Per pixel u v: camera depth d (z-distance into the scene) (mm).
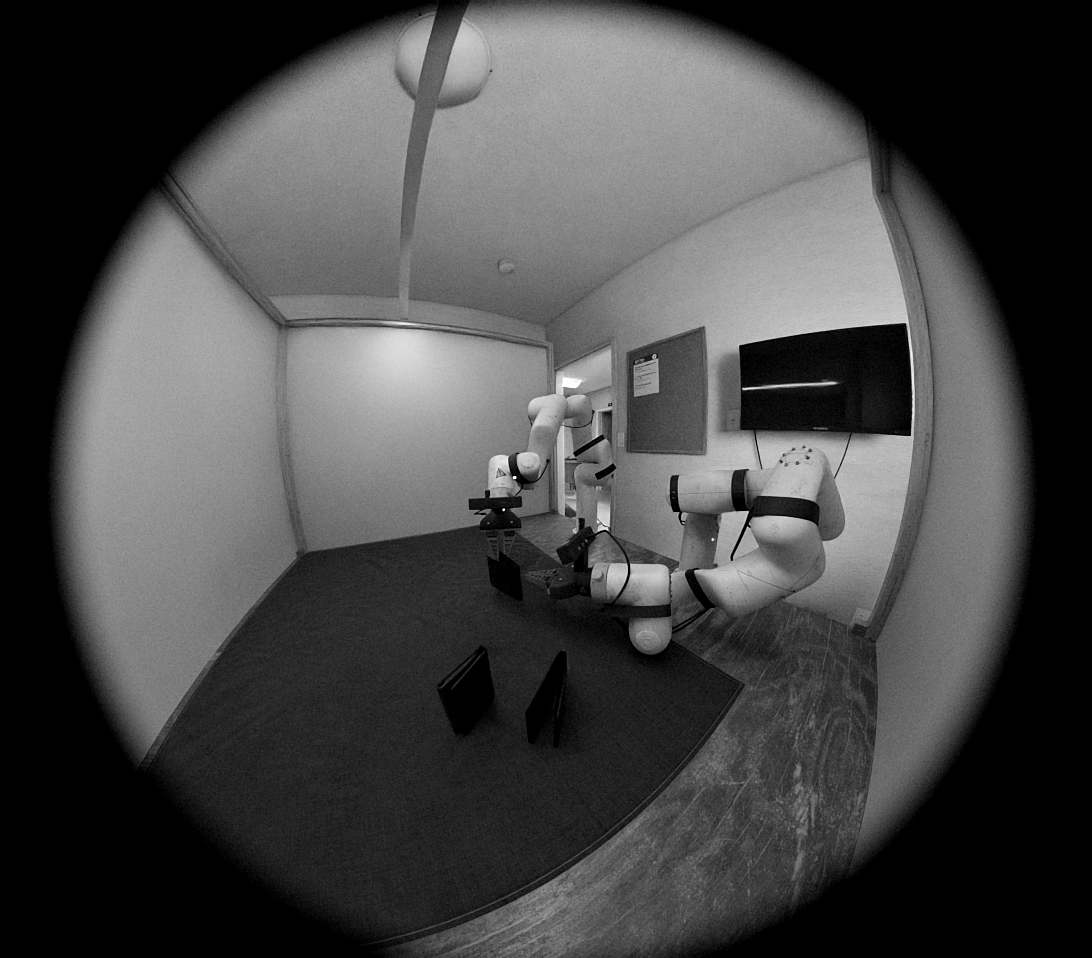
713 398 1209
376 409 892
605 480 920
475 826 144
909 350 339
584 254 1392
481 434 1147
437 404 1019
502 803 172
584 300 1958
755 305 892
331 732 214
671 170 656
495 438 1187
